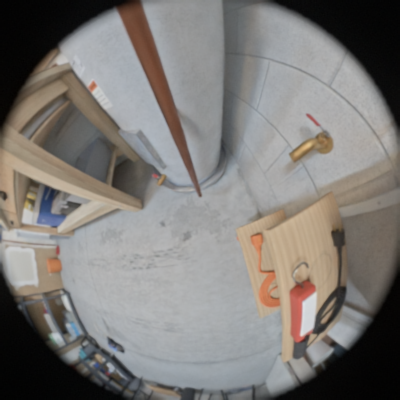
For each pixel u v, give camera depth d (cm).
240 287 45.6
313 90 6.5
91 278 53.9
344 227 9.6
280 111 18.9
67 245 68.5
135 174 76.6
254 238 29.2
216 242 55.3
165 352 27.9
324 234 10.5
